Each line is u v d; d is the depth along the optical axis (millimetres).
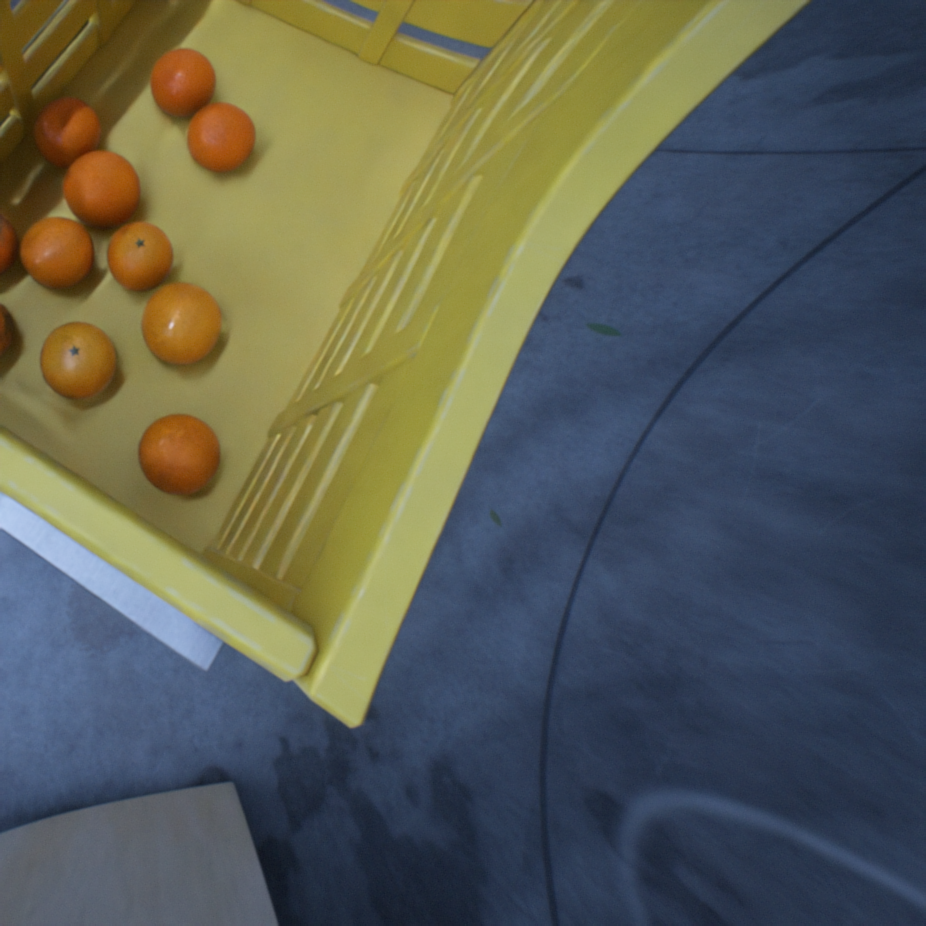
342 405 247
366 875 926
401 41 449
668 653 1025
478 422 129
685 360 1173
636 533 1075
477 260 164
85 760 951
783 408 1147
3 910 761
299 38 482
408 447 136
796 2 157
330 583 134
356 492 152
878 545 1088
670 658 1024
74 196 386
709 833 974
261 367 392
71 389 350
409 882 928
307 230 425
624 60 174
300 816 936
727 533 1082
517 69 309
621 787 975
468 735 974
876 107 1306
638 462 1113
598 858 954
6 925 744
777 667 1032
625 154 150
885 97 1310
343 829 935
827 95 1319
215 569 123
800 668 1034
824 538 1087
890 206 1251
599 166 150
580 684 1004
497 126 260
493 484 1095
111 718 970
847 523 1095
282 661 114
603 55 193
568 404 1145
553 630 1023
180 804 852
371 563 121
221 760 953
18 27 367
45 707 975
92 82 466
